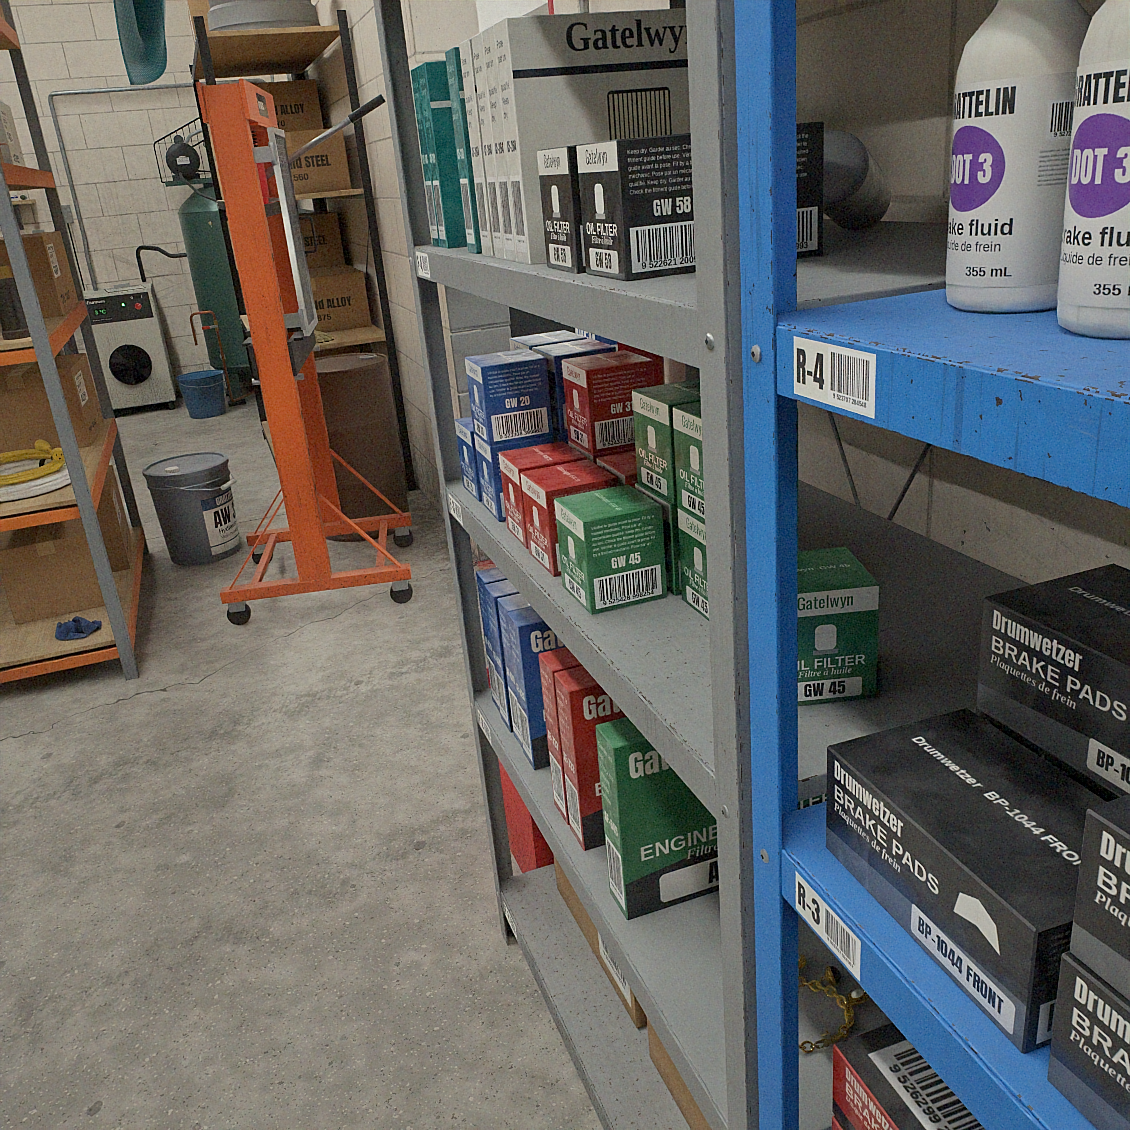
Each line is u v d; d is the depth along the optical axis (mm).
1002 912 496
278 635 3161
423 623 3151
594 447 1213
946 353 434
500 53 943
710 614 694
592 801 1230
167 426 6207
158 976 1819
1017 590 637
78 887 2077
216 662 3018
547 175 892
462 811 2207
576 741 1194
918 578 1047
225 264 6288
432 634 3070
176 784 2409
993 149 483
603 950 1551
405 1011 1693
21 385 3249
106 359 6431
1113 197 409
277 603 3406
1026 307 502
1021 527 1049
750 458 596
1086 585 635
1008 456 399
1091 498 955
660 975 1052
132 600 3220
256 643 3120
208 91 2705
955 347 444
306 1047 1640
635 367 1197
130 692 2883
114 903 2019
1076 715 580
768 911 703
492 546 1285
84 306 3604
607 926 1128
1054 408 372
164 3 2437
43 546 3071
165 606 3468
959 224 511
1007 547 1075
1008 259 496
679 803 1102
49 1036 1709
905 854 570
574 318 833
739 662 676
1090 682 565
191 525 3760
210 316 6451
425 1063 1590
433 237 1354
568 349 1317
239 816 2263
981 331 473
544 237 984
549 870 1812
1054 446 376
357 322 4529
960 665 871
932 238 888
